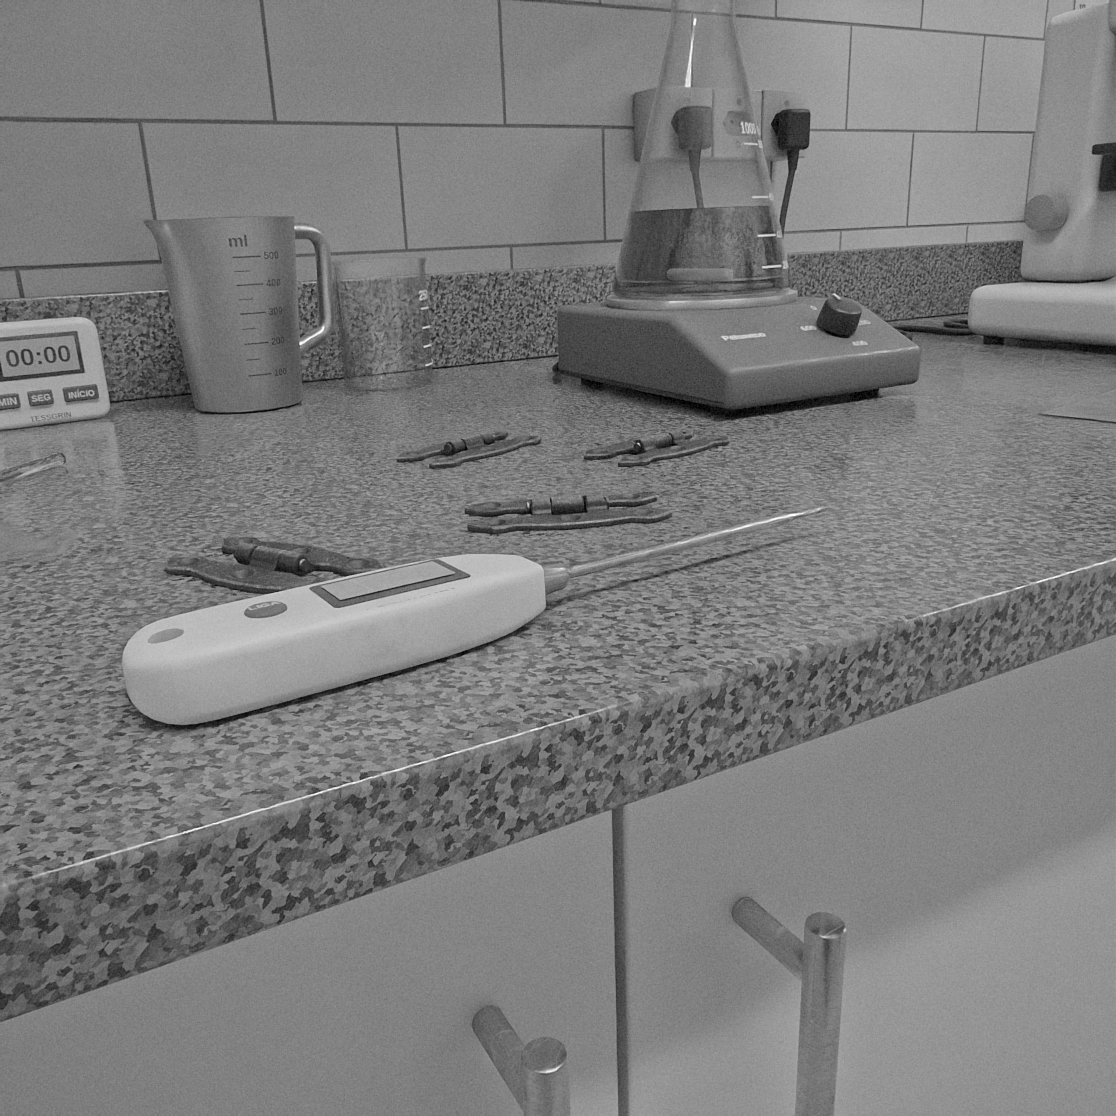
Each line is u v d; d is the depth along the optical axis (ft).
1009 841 1.294
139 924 0.640
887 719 1.108
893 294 3.596
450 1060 0.928
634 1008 1.031
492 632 0.903
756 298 2.126
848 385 2.020
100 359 2.188
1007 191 3.840
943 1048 1.350
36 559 1.220
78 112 2.311
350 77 2.579
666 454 1.607
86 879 0.615
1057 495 1.318
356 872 0.709
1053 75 2.739
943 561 1.084
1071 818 1.354
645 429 1.858
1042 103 2.784
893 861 1.183
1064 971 1.458
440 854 0.740
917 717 1.133
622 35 2.910
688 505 1.341
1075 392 2.060
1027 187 3.887
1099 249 2.788
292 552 1.119
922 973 1.276
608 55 2.905
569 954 0.966
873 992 1.234
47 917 0.610
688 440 1.748
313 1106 0.866
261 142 2.517
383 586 0.876
